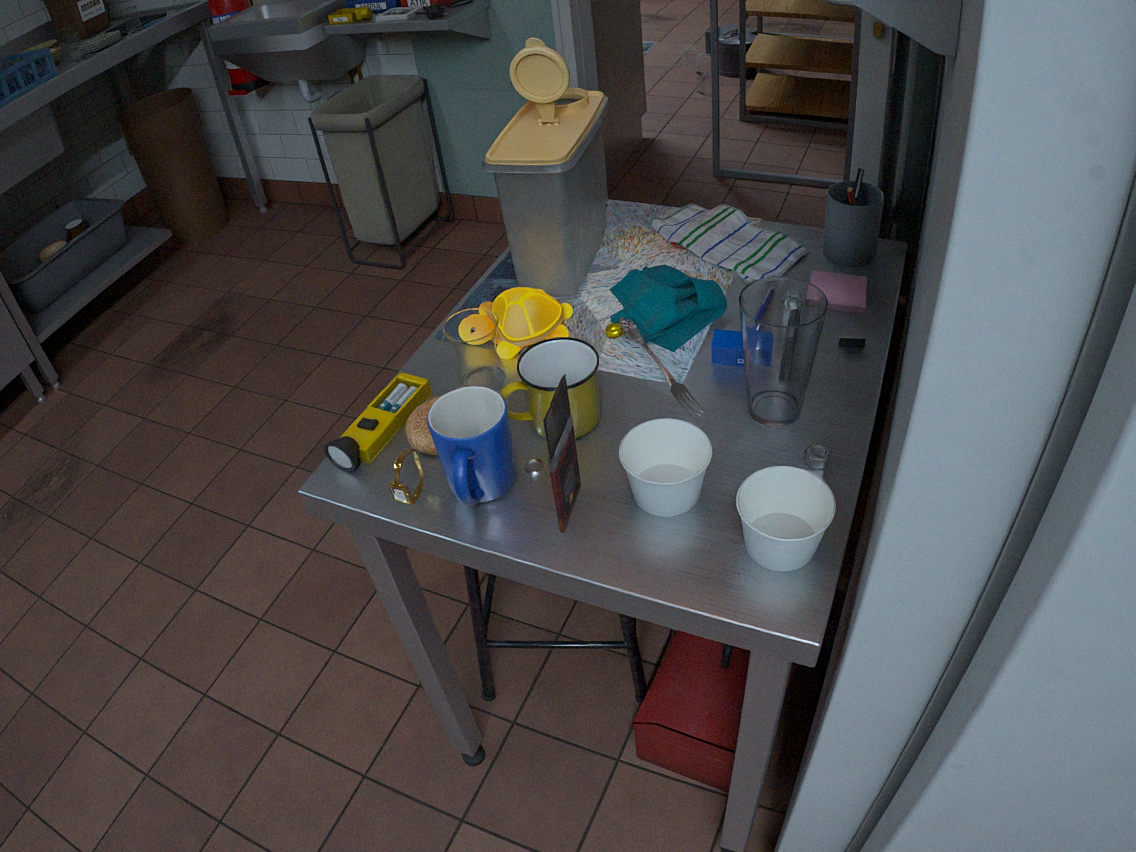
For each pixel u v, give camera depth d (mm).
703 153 3057
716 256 1122
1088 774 465
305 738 1438
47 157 2275
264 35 2233
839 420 865
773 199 2733
